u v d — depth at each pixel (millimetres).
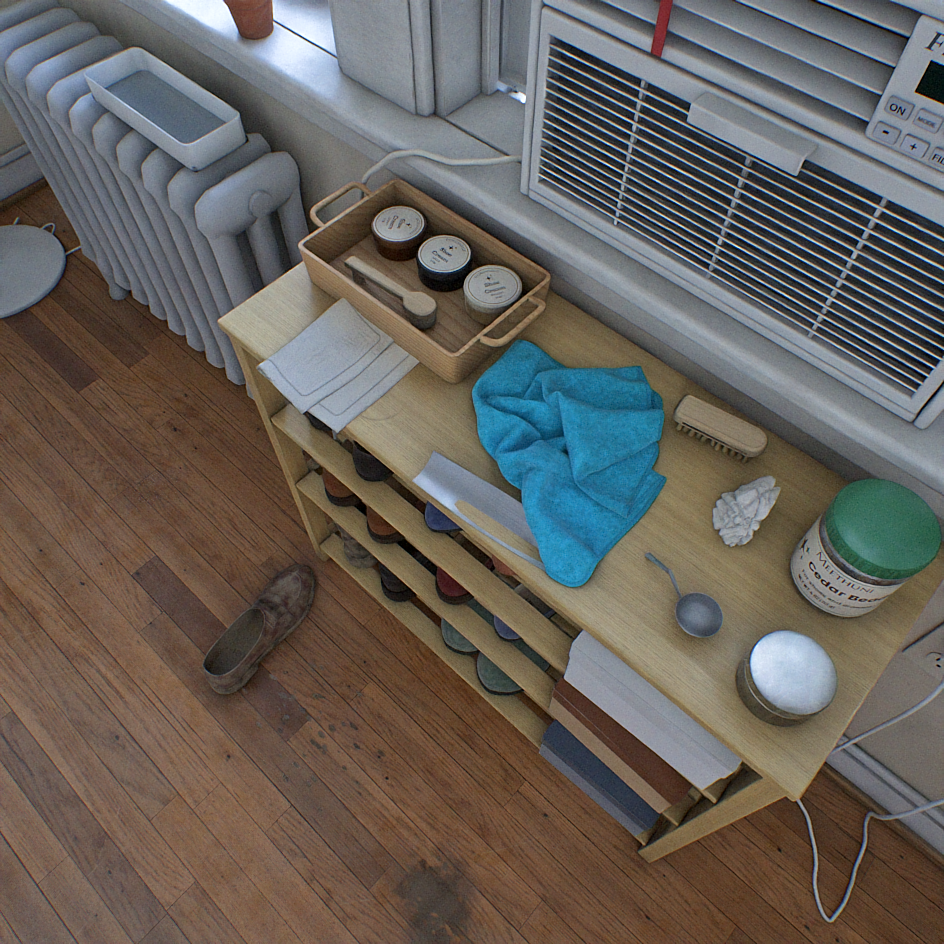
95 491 1570
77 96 1237
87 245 1702
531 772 1286
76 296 1850
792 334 715
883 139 546
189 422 1658
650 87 697
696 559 768
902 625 732
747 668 672
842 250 668
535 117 763
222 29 1028
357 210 962
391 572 1261
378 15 860
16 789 1276
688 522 790
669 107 696
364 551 1348
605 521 788
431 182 1001
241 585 1462
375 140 927
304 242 926
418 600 1444
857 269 670
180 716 1336
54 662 1387
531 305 898
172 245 1311
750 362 736
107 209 1407
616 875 1206
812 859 1216
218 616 1430
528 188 843
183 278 1374
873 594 679
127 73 1207
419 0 811
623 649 721
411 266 972
